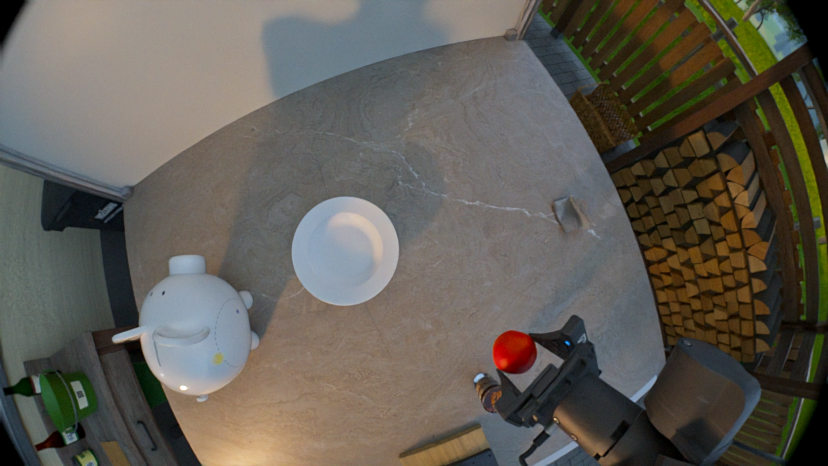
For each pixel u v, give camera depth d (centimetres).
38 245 45.3
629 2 87.0
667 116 154.9
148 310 27.3
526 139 55.2
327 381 46.4
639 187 113.6
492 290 49.9
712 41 54.5
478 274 50.3
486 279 50.2
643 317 49.3
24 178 38.0
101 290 78.9
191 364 27.5
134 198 51.2
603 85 132.0
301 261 47.1
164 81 33.2
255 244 50.3
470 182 53.2
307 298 48.9
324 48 47.0
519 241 51.5
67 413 23.2
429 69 57.5
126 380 49.1
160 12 21.2
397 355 47.6
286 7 33.6
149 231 49.9
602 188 53.9
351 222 50.4
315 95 55.8
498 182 53.3
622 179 123.5
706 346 9.4
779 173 44.8
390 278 46.6
